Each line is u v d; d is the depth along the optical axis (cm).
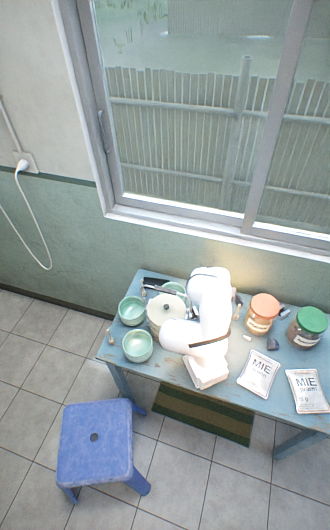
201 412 168.3
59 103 93.9
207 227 118.2
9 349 197.7
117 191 124.3
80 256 158.1
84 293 189.9
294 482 146.8
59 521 140.5
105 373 185.0
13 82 93.5
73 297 199.9
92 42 84.3
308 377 106.8
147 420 167.0
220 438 160.1
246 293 136.2
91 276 170.5
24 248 171.1
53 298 212.0
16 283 213.2
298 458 153.1
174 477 149.8
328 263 107.6
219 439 159.8
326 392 105.3
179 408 170.0
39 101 95.6
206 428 163.0
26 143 110.8
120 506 143.2
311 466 150.7
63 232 146.5
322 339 118.1
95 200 122.0
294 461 152.3
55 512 142.7
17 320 211.8
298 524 136.8
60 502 145.0
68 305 212.8
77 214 132.5
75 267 168.6
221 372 103.6
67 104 93.2
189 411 168.8
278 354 114.8
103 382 181.4
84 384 181.1
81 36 83.6
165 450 157.4
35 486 149.5
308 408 101.0
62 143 105.4
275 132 83.3
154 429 164.0
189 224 119.7
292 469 150.2
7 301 222.7
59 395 177.5
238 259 121.1
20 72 90.2
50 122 100.3
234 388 107.3
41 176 121.5
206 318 69.5
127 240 135.0
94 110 98.1
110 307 193.1
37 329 206.5
